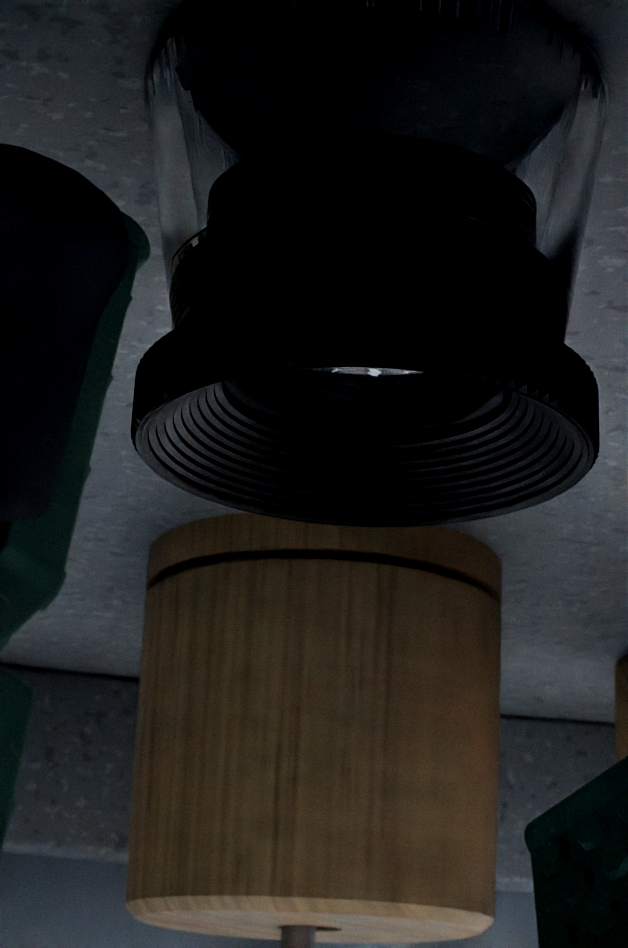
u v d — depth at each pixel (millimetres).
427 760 264
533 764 404
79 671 385
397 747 262
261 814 257
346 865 254
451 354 129
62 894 396
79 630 350
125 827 375
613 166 169
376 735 261
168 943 399
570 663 358
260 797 258
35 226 97
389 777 260
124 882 401
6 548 80
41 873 397
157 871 264
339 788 257
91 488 268
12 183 98
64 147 171
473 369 129
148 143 170
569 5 144
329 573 268
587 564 293
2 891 393
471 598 279
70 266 96
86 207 101
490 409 152
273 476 159
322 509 162
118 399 233
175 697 272
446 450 157
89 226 100
